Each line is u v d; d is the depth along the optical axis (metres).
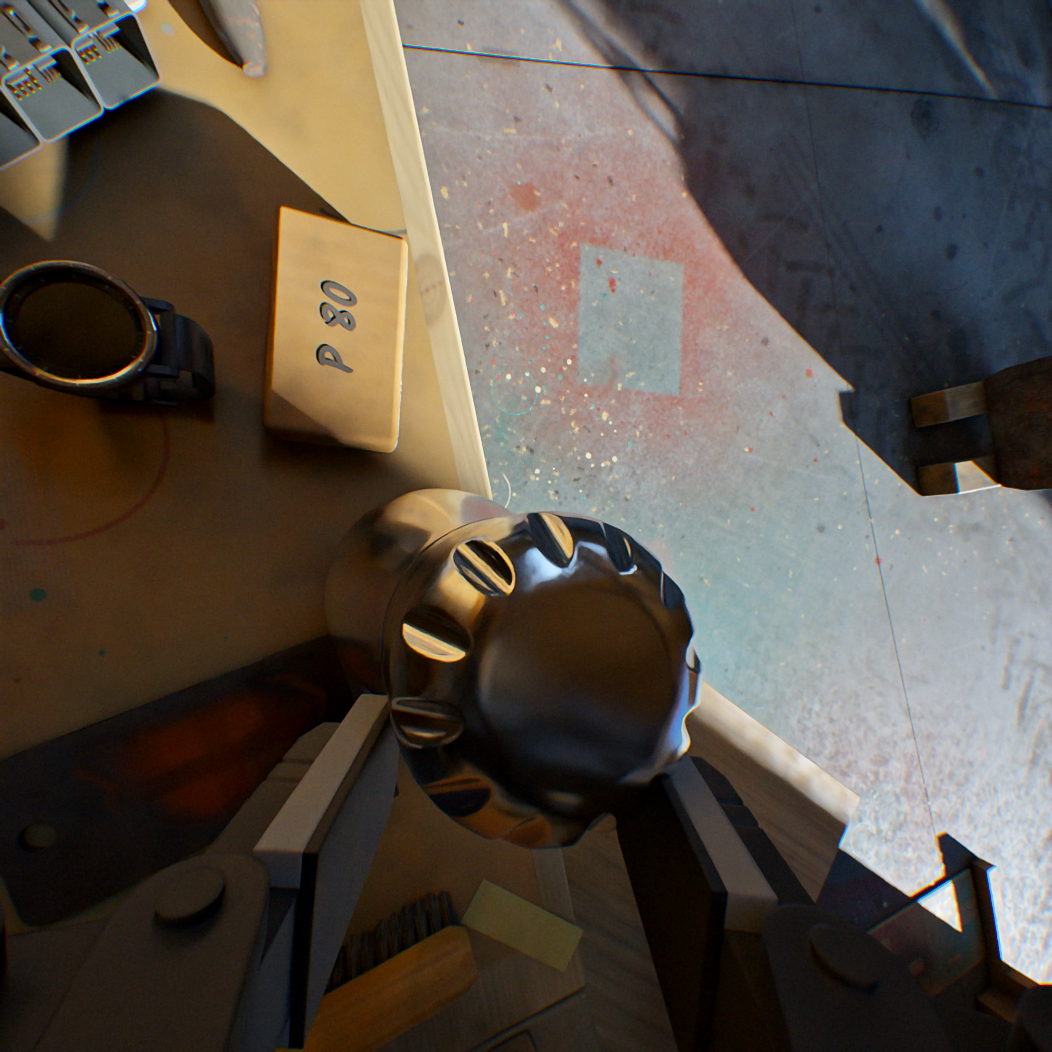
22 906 0.219
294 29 0.267
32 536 0.227
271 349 0.232
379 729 0.074
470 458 0.289
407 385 0.278
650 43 1.355
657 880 0.067
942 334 1.665
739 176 1.435
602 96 1.307
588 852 0.491
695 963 0.054
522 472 1.211
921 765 1.578
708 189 1.402
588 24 1.300
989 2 1.791
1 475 0.224
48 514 0.229
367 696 0.084
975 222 1.724
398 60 0.283
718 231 1.409
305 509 0.260
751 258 1.442
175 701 0.237
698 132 1.395
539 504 1.223
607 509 1.281
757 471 1.431
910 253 1.630
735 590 1.396
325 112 0.270
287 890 0.051
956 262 1.692
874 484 1.562
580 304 1.273
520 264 1.226
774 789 0.561
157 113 0.247
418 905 0.268
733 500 1.403
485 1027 0.282
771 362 1.456
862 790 1.504
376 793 0.075
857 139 1.572
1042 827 1.734
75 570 0.231
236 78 0.258
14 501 0.226
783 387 1.467
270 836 0.053
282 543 0.256
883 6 1.622
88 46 0.229
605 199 1.303
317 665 0.255
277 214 0.235
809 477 1.487
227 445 0.250
